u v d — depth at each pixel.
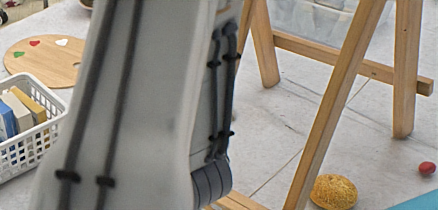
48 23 1.705
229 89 0.515
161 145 0.308
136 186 0.299
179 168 0.306
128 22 0.342
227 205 0.967
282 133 1.213
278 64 1.378
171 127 0.314
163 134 0.312
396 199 1.048
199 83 0.373
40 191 0.317
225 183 0.590
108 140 0.318
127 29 0.340
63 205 0.302
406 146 1.132
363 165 1.116
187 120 0.343
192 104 0.355
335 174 1.070
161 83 0.323
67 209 0.301
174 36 0.330
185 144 0.345
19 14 3.319
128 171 0.303
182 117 0.323
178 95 0.319
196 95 0.367
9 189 1.233
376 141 1.154
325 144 0.905
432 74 1.263
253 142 1.208
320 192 1.049
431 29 1.370
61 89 1.459
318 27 1.454
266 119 1.251
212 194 0.589
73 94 0.340
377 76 1.112
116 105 0.320
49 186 0.315
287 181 1.118
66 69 1.508
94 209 0.304
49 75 1.502
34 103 1.247
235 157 1.187
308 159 0.910
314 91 1.288
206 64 0.495
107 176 0.300
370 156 1.129
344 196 1.034
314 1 1.525
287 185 1.112
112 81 0.333
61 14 1.729
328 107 0.866
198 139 0.542
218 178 0.585
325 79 1.310
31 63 1.558
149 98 0.323
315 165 0.920
